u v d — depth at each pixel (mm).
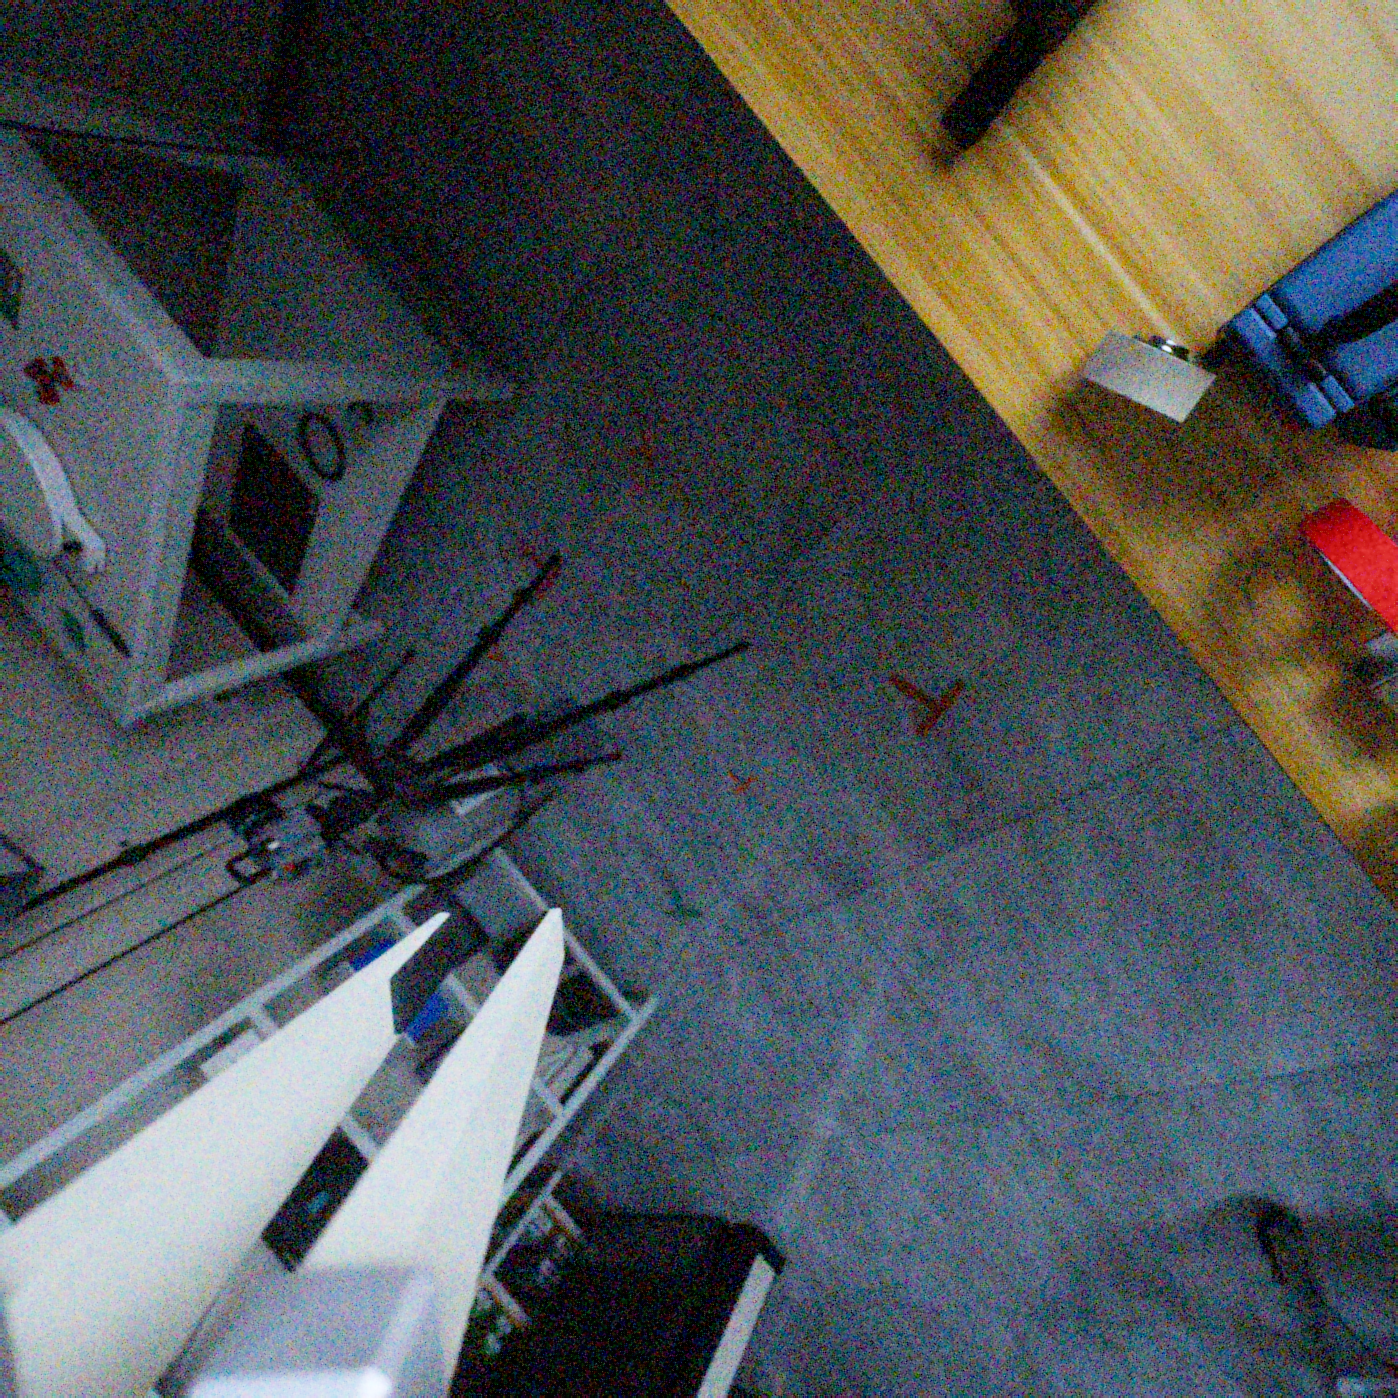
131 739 2174
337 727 2508
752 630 1582
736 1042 2249
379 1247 69
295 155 1239
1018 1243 1990
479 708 2186
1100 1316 1949
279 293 1567
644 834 2051
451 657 2150
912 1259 2268
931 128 358
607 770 2014
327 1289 60
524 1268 3228
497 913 2222
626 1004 2292
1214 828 1275
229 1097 95
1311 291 258
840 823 1685
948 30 339
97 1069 1762
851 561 1402
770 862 1850
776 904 1904
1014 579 1267
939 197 368
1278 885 1262
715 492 1486
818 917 1848
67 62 1299
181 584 1418
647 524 1602
